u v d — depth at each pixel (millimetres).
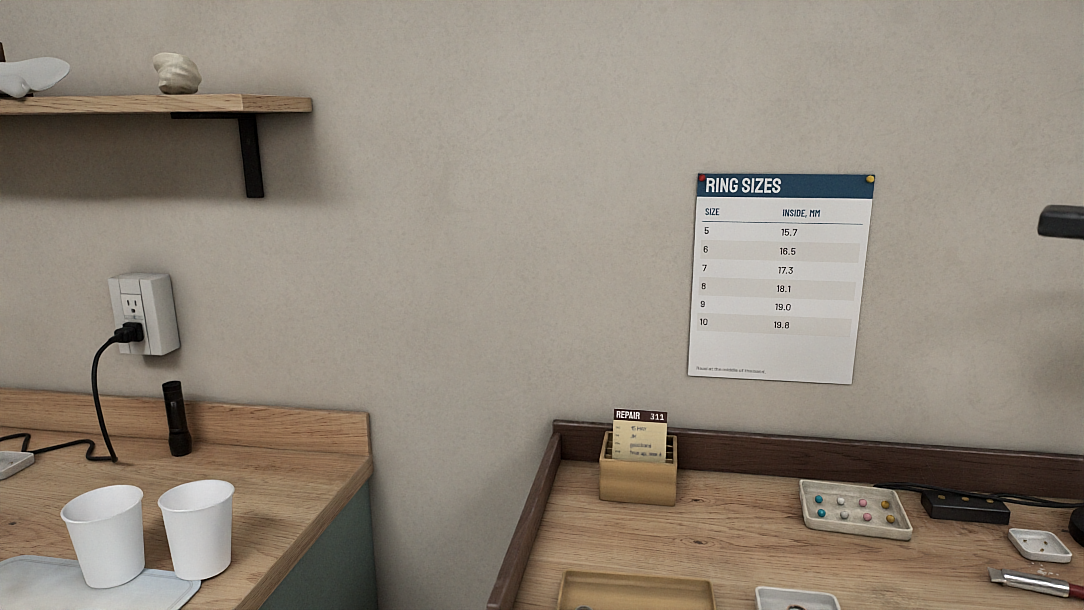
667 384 1000
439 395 1069
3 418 1214
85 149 1068
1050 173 847
